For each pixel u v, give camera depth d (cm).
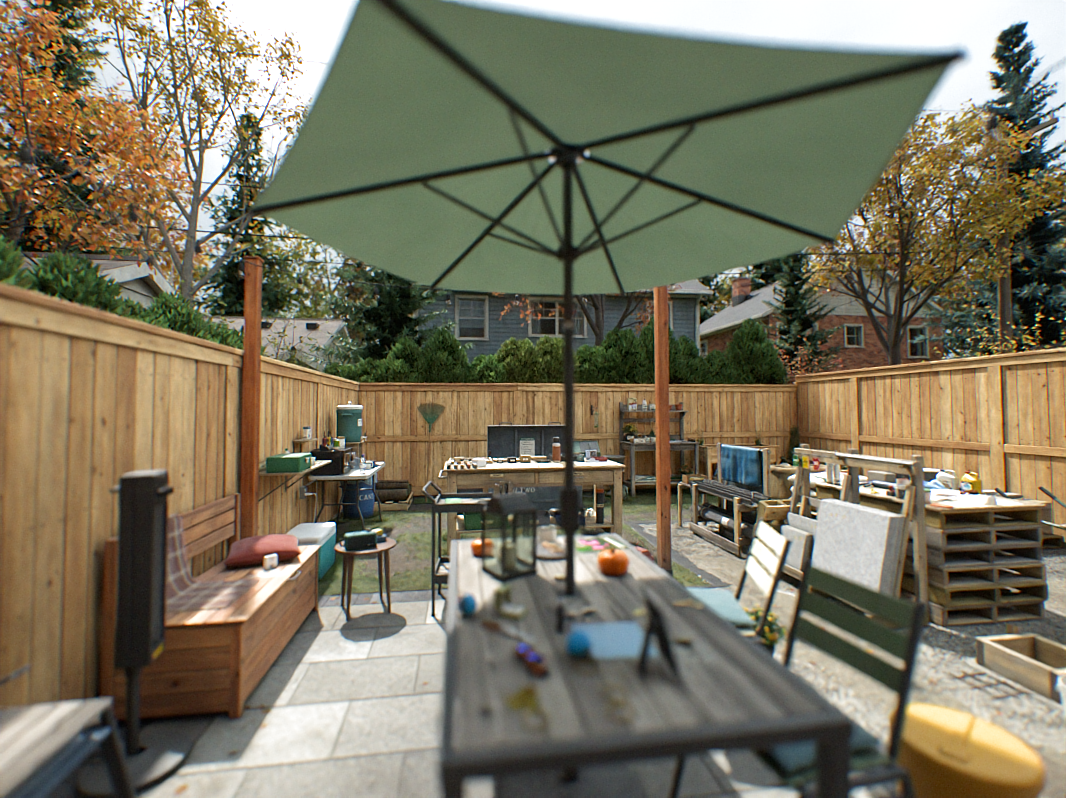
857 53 93.5
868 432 727.6
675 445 779.6
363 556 464.7
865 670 146.5
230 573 285.5
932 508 316.6
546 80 114.3
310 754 197.5
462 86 118.0
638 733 100.4
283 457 378.3
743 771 187.4
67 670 198.7
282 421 440.9
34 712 140.1
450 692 115.3
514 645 138.2
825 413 812.3
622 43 91.5
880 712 223.6
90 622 211.1
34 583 183.3
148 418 250.3
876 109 114.7
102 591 218.2
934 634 301.4
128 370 235.1
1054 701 231.2
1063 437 492.6
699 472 848.8
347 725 215.6
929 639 294.9
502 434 698.5
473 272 257.9
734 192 178.9
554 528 242.9
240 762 193.1
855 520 335.7
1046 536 482.2
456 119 133.9
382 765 191.2
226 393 332.3
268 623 255.3
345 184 162.8
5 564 171.3
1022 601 318.5
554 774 176.2
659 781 182.5
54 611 192.3
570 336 179.0
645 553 382.7
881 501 356.3
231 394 337.9
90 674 211.2
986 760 138.9
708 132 145.1
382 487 698.5
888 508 350.5
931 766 140.8
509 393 805.2
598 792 168.6
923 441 639.2
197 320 500.8
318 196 169.0
